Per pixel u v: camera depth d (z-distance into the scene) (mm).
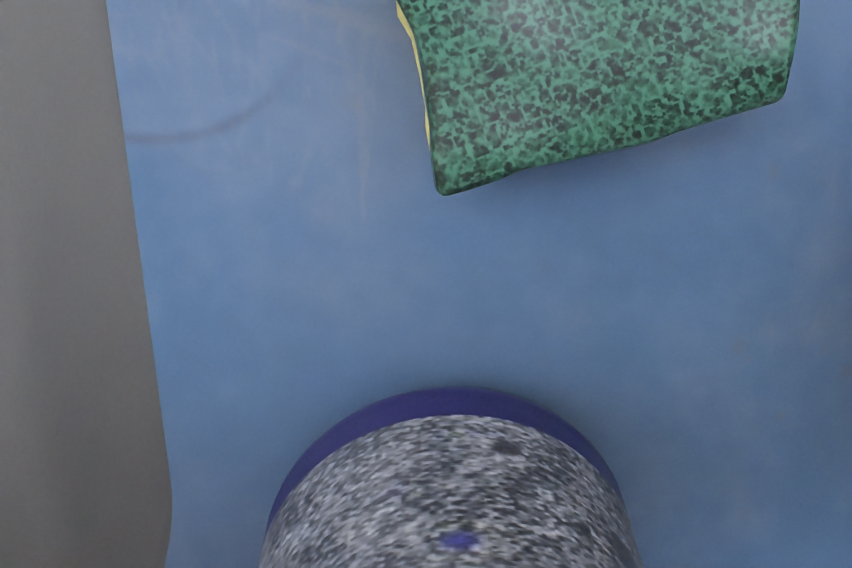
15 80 72
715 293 258
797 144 249
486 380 256
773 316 262
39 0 75
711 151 246
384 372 251
